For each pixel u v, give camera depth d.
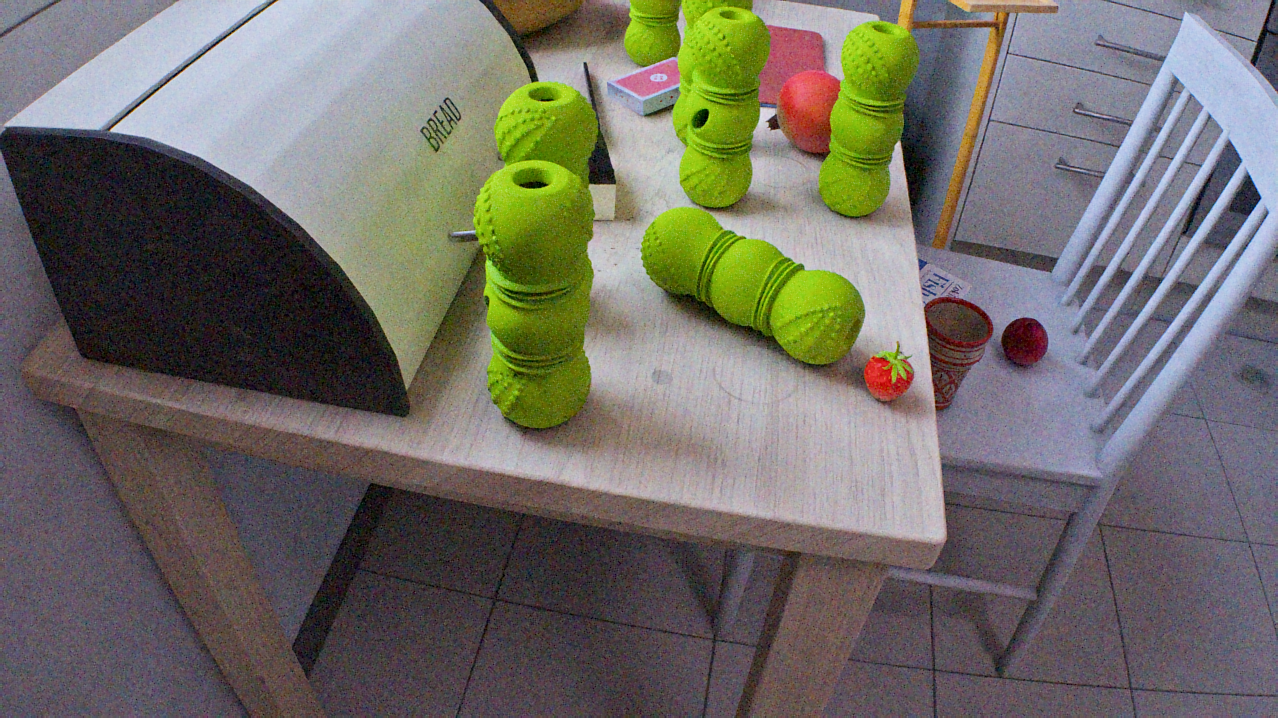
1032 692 1.191
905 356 0.560
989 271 1.200
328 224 0.490
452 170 0.619
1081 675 1.211
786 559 0.625
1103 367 0.983
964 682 1.206
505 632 1.247
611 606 1.291
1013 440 0.952
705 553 1.372
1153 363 0.881
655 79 0.888
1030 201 1.719
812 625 0.600
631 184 0.767
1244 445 1.596
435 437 0.533
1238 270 0.730
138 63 0.514
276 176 0.475
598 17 1.077
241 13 0.579
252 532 0.989
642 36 0.931
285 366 0.531
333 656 1.193
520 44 0.759
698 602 1.303
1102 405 1.002
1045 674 1.214
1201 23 0.887
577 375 0.522
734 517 0.505
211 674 0.915
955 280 1.117
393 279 0.530
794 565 0.569
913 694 1.192
